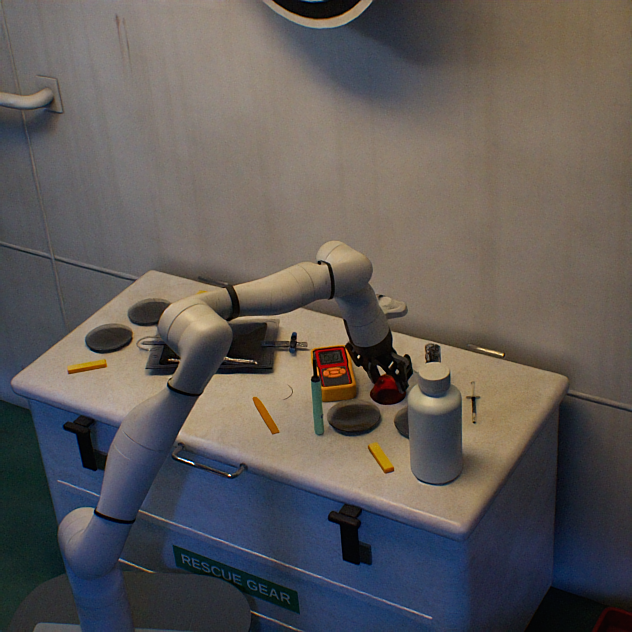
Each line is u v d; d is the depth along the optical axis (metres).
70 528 2.120
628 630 2.669
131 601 2.434
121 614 2.205
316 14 2.208
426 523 2.133
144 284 2.840
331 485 2.218
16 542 3.049
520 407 2.361
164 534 2.567
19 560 2.994
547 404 2.368
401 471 2.229
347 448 2.294
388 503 2.166
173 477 2.454
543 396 2.384
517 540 2.409
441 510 2.136
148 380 2.521
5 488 3.225
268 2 2.289
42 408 2.566
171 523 2.528
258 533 2.404
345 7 2.147
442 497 2.164
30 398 2.553
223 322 1.998
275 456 2.290
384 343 2.298
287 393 2.450
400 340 2.577
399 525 2.187
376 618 2.349
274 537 2.385
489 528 2.242
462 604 2.231
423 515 2.135
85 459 2.507
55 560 2.986
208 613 2.393
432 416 2.111
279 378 2.495
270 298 2.089
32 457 3.325
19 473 3.272
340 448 2.296
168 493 2.489
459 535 2.108
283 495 2.308
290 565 2.402
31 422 3.457
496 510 2.254
